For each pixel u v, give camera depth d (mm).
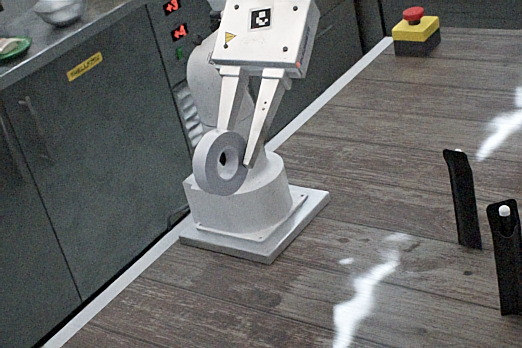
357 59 3603
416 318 1135
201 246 1367
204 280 1300
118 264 2709
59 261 2527
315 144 1570
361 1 3531
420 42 1760
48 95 2417
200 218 1373
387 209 1352
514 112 1515
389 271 1226
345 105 1671
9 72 2275
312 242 1322
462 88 1627
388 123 1577
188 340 1195
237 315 1216
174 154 2834
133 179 2708
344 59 3528
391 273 1221
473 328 1099
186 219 1458
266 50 1039
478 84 1627
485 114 1530
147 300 1290
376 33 3568
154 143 2757
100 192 2611
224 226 1348
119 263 2712
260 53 1040
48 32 2463
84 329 1265
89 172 2567
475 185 1357
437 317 1128
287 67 1033
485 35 1795
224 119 1035
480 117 1525
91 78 2525
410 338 1107
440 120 1546
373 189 1407
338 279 1235
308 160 1528
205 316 1229
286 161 1541
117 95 2610
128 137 2667
